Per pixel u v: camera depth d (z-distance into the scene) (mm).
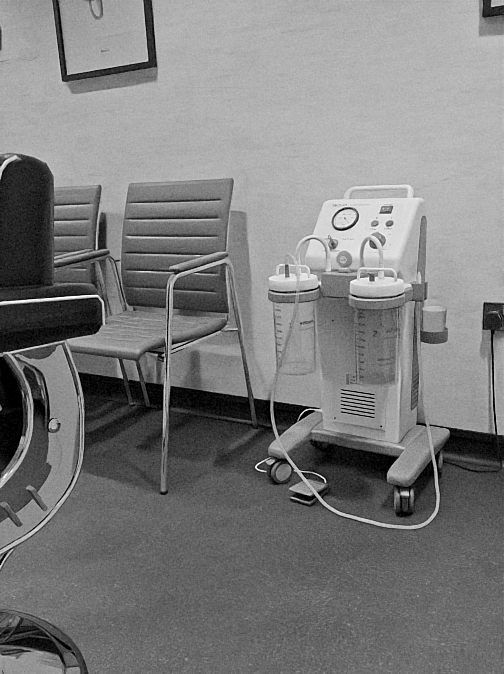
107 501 1903
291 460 2107
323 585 1466
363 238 1775
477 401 1984
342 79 1946
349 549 1599
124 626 1366
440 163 1864
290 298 1709
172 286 1866
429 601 1393
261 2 2014
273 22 2010
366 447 1921
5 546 930
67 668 1203
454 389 2012
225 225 2148
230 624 1355
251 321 2332
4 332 829
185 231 2230
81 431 1030
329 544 1625
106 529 1750
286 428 2354
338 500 1838
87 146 2514
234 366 2421
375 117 1925
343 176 2021
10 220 934
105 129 2449
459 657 1231
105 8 2294
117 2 2263
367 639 1291
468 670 1198
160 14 2205
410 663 1223
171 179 2353
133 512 1832
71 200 2514
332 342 1913
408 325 1817
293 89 2032
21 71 2590
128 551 1641
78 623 1383
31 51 2538
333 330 1901
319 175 2060
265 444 2241
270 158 2132
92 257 2282
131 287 2389
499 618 1330
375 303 1576
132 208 2358
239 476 2015
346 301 1856
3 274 934
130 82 2338
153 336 1967
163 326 2150
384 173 1953
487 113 1768
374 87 1904
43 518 987
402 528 1679
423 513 1745
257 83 2089
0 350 839
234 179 2221
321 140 2028
